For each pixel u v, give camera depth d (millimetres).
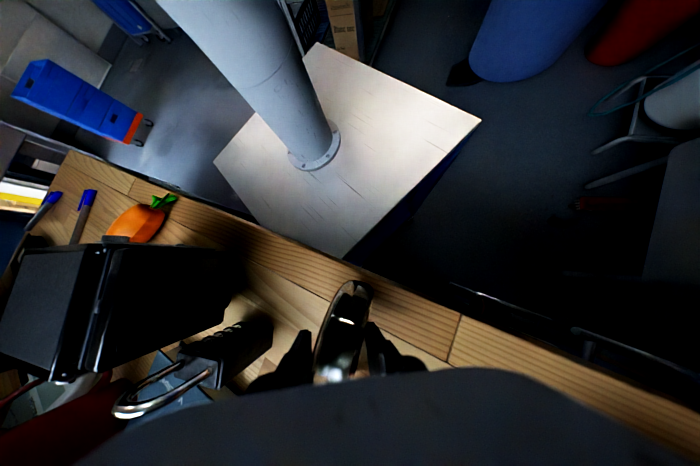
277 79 174
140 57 2413
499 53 809
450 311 128
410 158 268
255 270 187
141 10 1931
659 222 468
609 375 100
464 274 787
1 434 144
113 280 93
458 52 1003
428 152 261
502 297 731
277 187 337
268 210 332
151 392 169
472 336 121
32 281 111
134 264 98
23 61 2090
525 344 112
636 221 655
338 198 292
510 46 767
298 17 1016
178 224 241
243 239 201
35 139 910
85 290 96
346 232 276
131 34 2271
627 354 176
